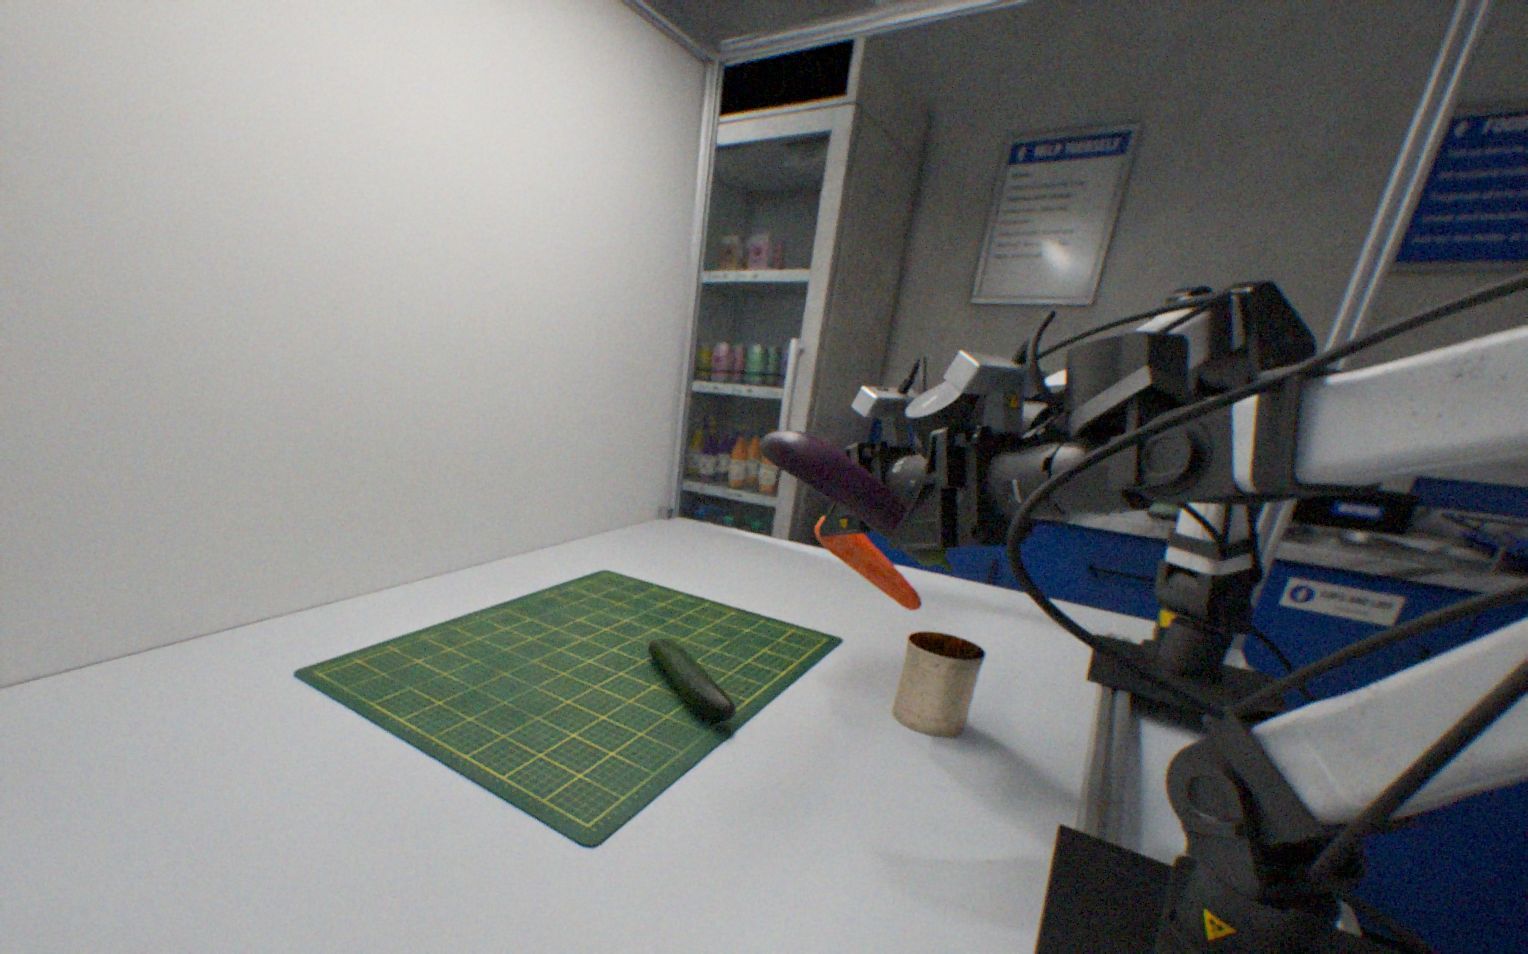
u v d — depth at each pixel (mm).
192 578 839
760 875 525
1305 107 1643
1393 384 328
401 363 998
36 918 443
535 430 1258
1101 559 1634
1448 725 310
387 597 1039
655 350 1499
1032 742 748
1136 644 956
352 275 906
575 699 766
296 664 808
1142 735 780
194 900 466
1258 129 1697
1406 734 324
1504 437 293
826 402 2007
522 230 1117
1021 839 587
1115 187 1879
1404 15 1525
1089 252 1944
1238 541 758
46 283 662
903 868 543
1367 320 931
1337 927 474
